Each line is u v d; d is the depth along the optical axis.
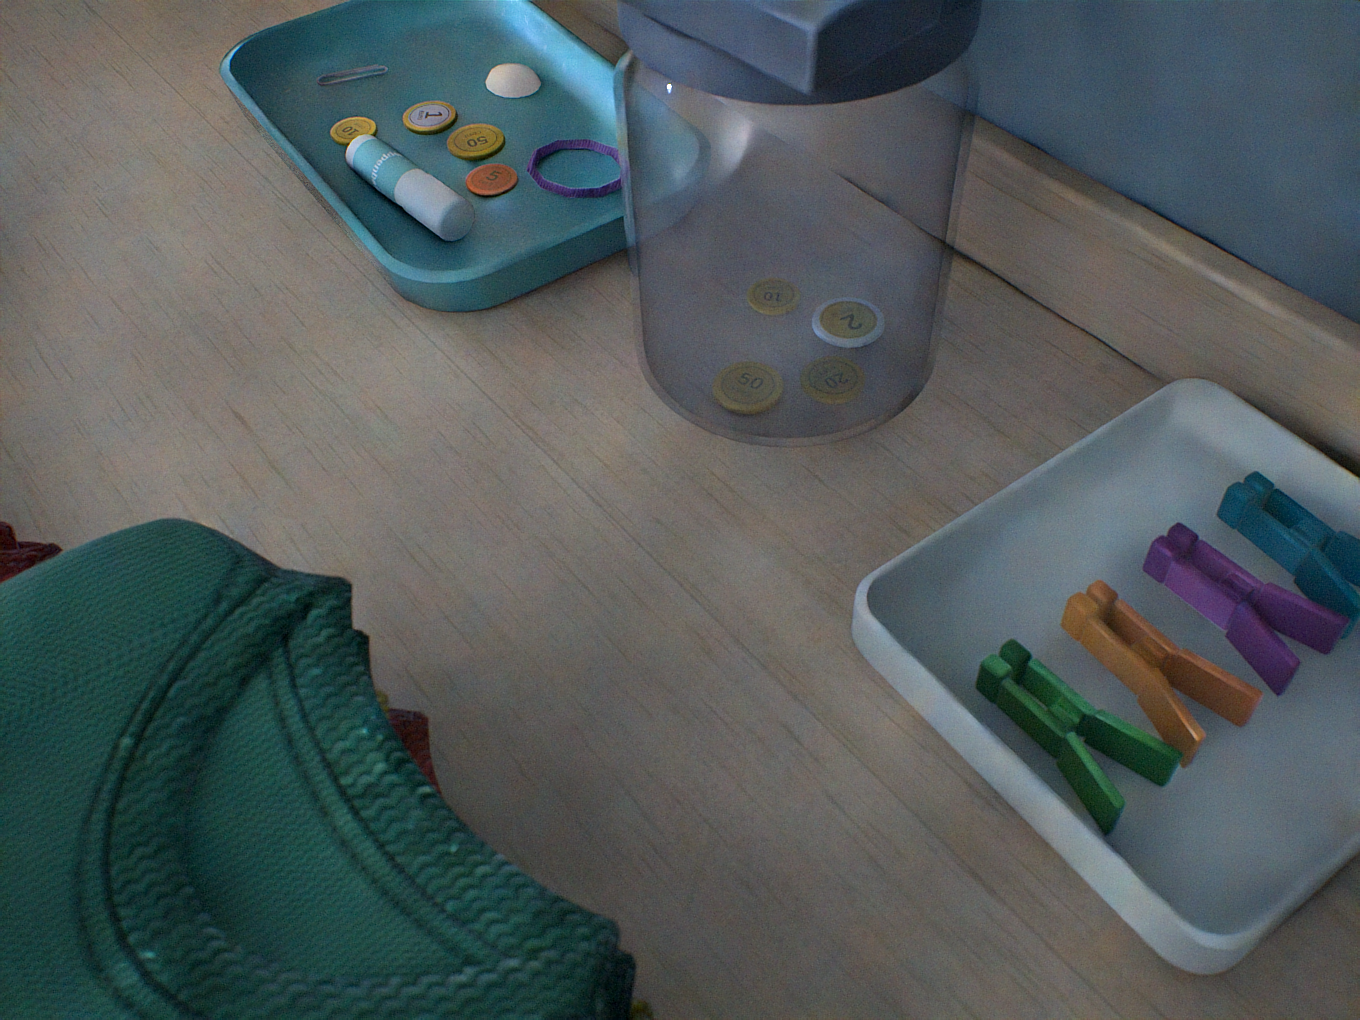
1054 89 0.418
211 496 0.405
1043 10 0.405
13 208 0.515
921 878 0.312
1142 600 0.362
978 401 0.422
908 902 0.308
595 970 0.228
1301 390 0.380
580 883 0.314
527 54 0.568
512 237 0.480
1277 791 0.321
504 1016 0.222
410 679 0.356
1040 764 0.328
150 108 0.562
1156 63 0.381
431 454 0.414
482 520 0.394
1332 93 0.342
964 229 0.463
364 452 0.416
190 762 0.258
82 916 0.232
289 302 0.468
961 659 0.350
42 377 0.446
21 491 0.409
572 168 0.509
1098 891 0.301
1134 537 0.377
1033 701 0.324
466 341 0.451
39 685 0.263
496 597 0.374
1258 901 0.301
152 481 0.410
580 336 0.450
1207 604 0.350
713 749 0.338
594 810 0.327
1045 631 0.356
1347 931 0.299
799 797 0.327
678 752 0.337
